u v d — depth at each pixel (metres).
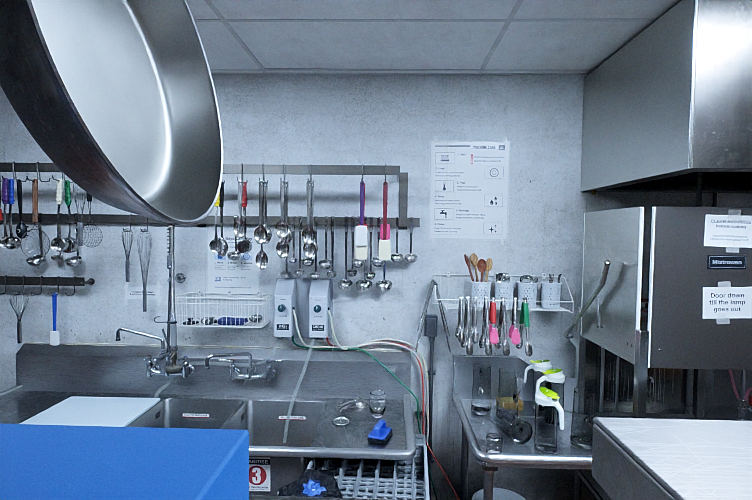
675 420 0.313
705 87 1.673
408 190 2.686
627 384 2.493
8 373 2.809
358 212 2.701
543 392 2.045
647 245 2.657
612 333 2.111
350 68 2.585
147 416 2.454
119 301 2.768
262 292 2.739
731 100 1.673
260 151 2.704
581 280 2.677
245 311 2.747
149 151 0.448
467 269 2.695
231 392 2.698
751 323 1.857
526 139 2.653
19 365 2.732
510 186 2.667
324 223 2.674
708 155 1.683
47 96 0.266
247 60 2.474
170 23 0.484
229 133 2.705
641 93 2.012
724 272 1.852
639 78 2.030
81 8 0.378
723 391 2.637
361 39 2.188
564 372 2.703
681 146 1.728
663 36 1.854
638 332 1.879
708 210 1.844
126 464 0.117
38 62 0.255
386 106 2.670
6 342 2.801
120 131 0.403
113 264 2.760
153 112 0.471
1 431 0.135
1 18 0.255
